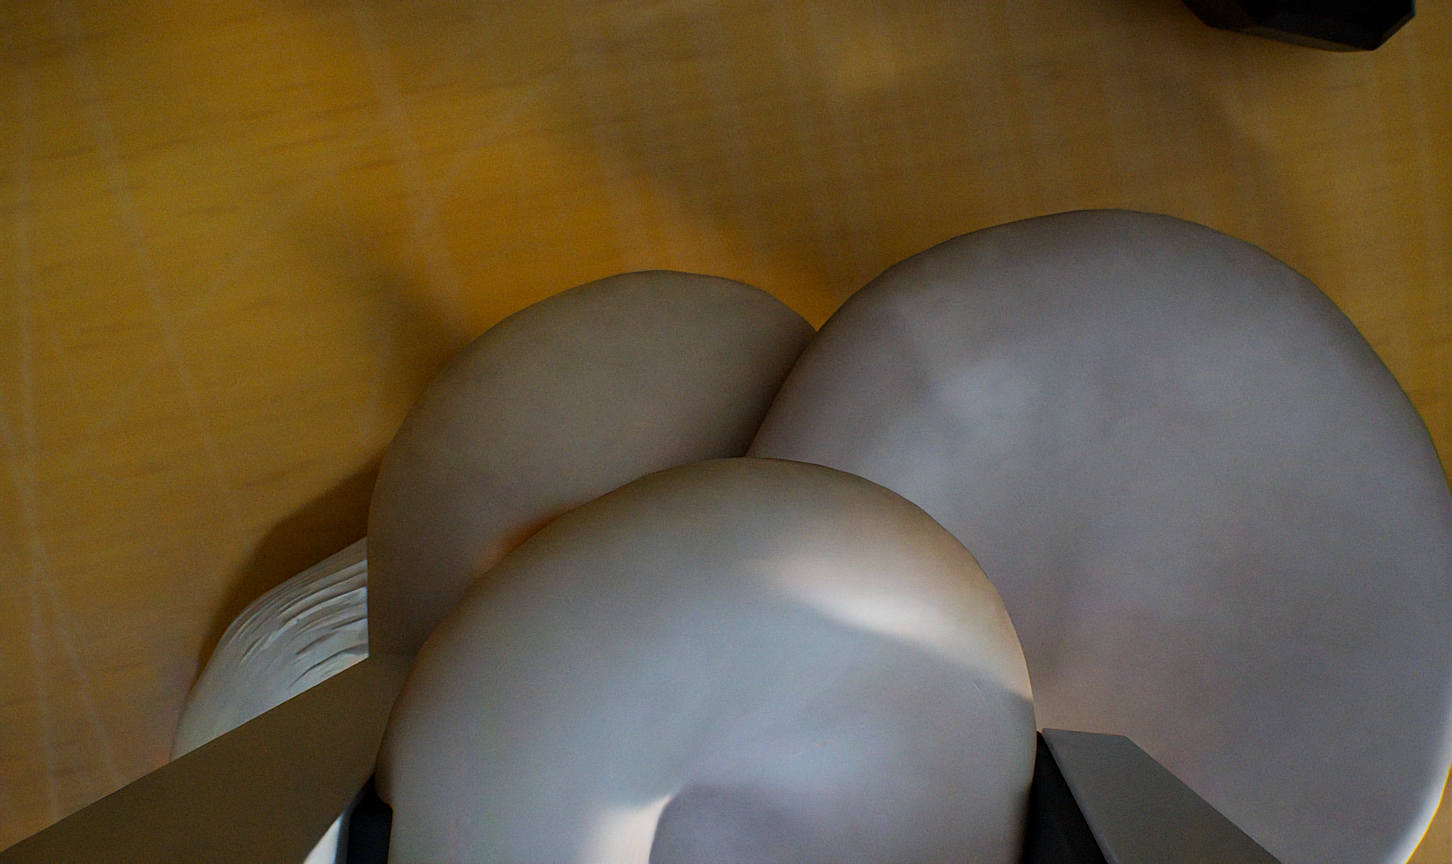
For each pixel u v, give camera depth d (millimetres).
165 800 83
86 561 147
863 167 152
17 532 145
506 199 146
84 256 139
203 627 152
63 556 147
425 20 139
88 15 133
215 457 147
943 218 155
